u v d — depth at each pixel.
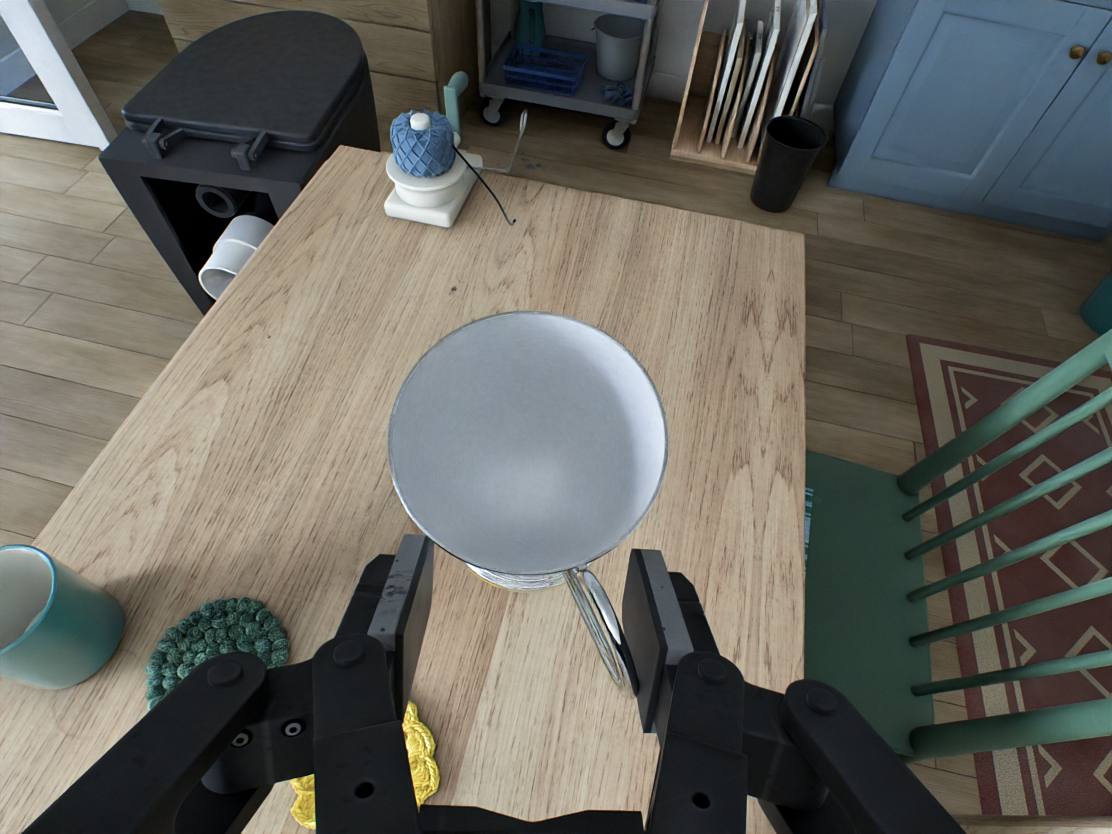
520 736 0.468
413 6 1.769
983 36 1.640
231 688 0.097
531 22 2.080
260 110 1.285
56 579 0.418
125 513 0.548
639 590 0.139
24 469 1.356
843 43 2.128
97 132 1.947
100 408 1.458
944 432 1.569
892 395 1.636
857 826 0.090
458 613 0.517
